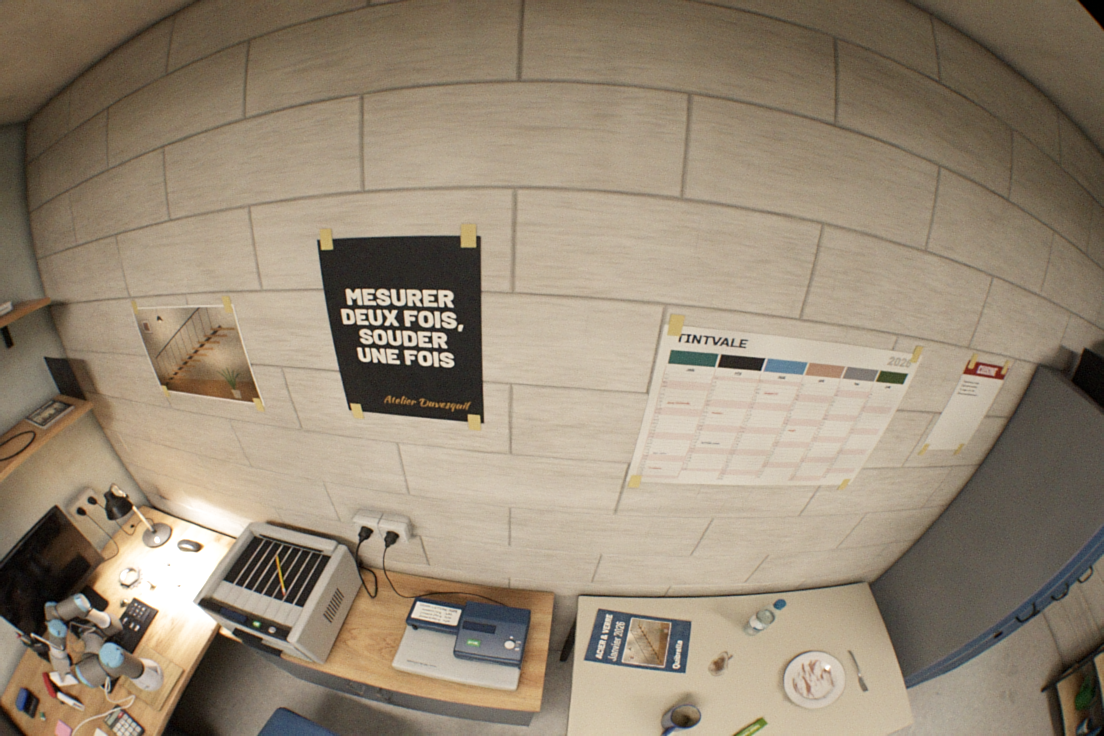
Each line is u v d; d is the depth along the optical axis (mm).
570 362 748
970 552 696
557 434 842
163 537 1167
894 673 691
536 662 965
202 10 370
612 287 662
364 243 661
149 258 710
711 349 699
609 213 595
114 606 823
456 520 1043
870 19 296
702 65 437
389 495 1020
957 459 763
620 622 1073
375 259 676
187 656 764
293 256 686
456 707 994
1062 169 281
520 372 771
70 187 597
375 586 1189
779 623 1001
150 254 703
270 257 690
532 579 1182
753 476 852
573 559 1091
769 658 885
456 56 471
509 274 670
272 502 1140
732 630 1007
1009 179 374
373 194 612
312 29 434
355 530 1145
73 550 777
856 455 790
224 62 459
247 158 579
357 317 743
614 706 805
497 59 471
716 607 1098
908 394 687
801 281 606
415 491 996
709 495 898
